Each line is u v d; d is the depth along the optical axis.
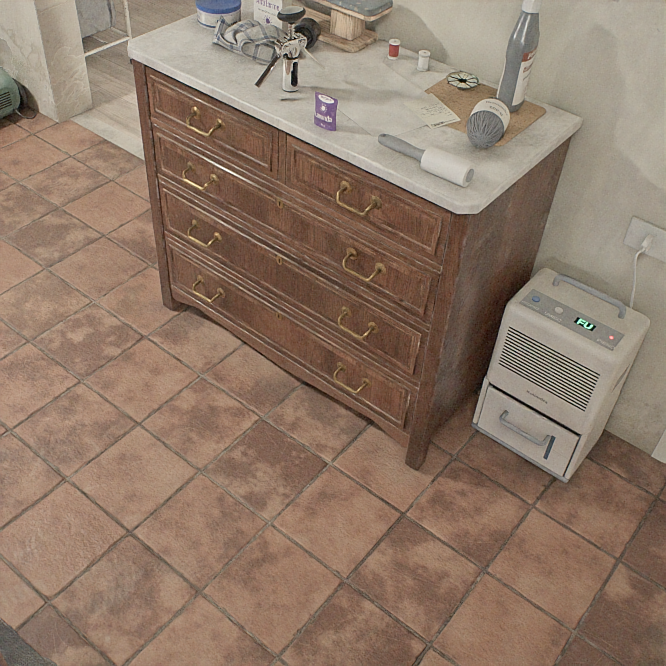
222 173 2.070
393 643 1.869
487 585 1.988
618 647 1.892
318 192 1.874
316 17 2.154
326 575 1.984
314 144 1.762
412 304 1.874
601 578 2.018
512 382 2.124
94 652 1.818
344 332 2.094
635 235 1.957
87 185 3.116
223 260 2.277
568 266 2.145
